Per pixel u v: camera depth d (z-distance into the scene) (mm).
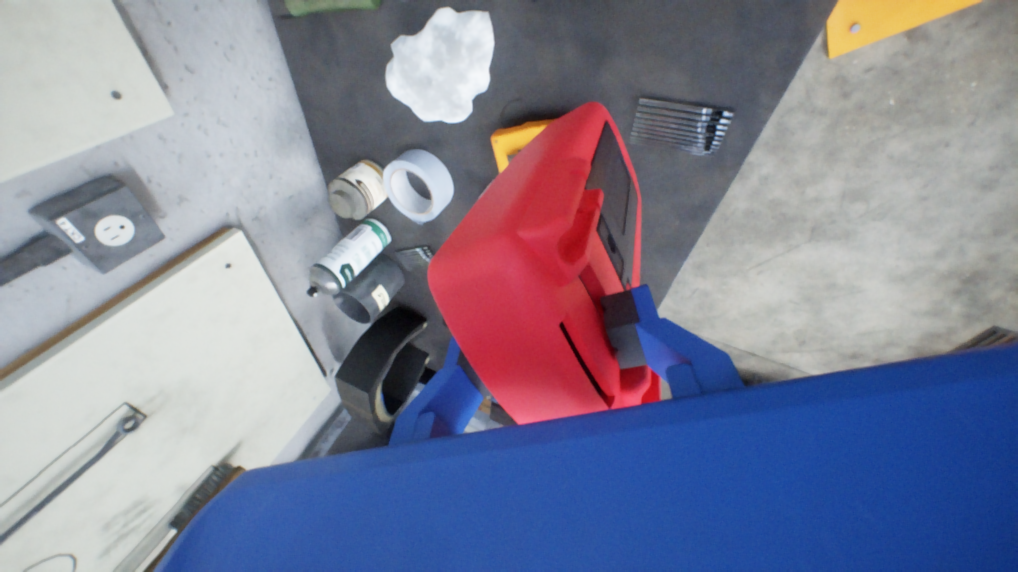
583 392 101
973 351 58
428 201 678
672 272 575
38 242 429
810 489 53
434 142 596
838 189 1145
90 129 420
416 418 108
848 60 953
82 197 442
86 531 564
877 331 1388
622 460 67
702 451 63
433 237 748
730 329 1654
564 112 482
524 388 106
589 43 421
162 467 644
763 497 55
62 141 403
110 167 478
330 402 1137
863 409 58
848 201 1155
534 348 96
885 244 1191
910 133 996
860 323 1395
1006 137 929
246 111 612
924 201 1078
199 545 94
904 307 1293
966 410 53
